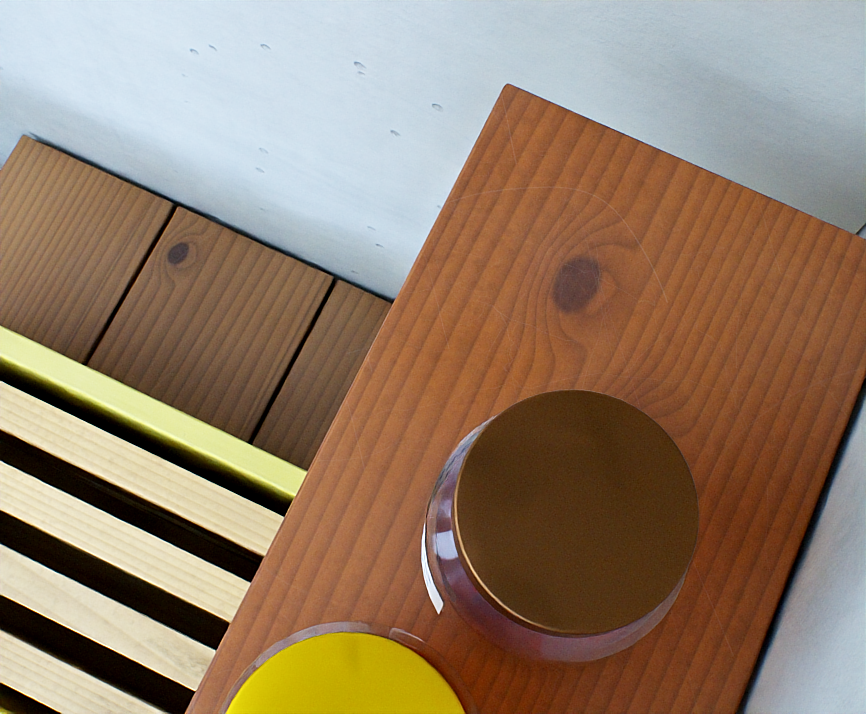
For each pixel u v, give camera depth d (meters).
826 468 0.452
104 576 0.958
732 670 0.431
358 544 0.438
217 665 0.425
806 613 0.412
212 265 1.038
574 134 0.485
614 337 0.463
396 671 0.323
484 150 0.482
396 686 0.322
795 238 0.476
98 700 0.773
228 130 0.872
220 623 0.951
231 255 1.041
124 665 0.940
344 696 0.321
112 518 0.804
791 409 0.457
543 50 0.601
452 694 0.322
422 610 0.433
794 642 0.411
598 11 0.553
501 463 0.340
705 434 0.454
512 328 0.463
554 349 0.461
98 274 1.032
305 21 0.679
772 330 0.466
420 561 0.437
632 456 0.341
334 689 0.321
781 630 0.433
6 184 1.052
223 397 1.007
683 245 0.474
